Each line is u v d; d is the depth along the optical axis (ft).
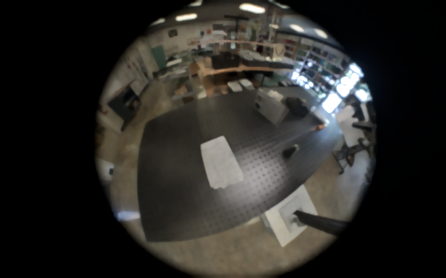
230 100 1.853
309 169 1.107
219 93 3.768
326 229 0.585
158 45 9.575
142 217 0.611
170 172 1.029
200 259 1.544
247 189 0.988
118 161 3.137
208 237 2.149
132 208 2.065
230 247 1.971
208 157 1.160
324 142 1.388
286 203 1.726
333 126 1.695
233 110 1.682
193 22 8.858
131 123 4.922
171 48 11.647
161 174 0.996
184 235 0.625
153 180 0.932
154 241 0.472
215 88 4.002
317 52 4.908
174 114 1.614
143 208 0.694
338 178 3.205
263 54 3.668
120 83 3.857
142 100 6.784
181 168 1.075
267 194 0.955
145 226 0.554
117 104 3.379
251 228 2.418
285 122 1.587
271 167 1.137
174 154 1.172
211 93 3.782
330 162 3.787
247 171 1.106
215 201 0.899
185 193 0.913
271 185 1.012
